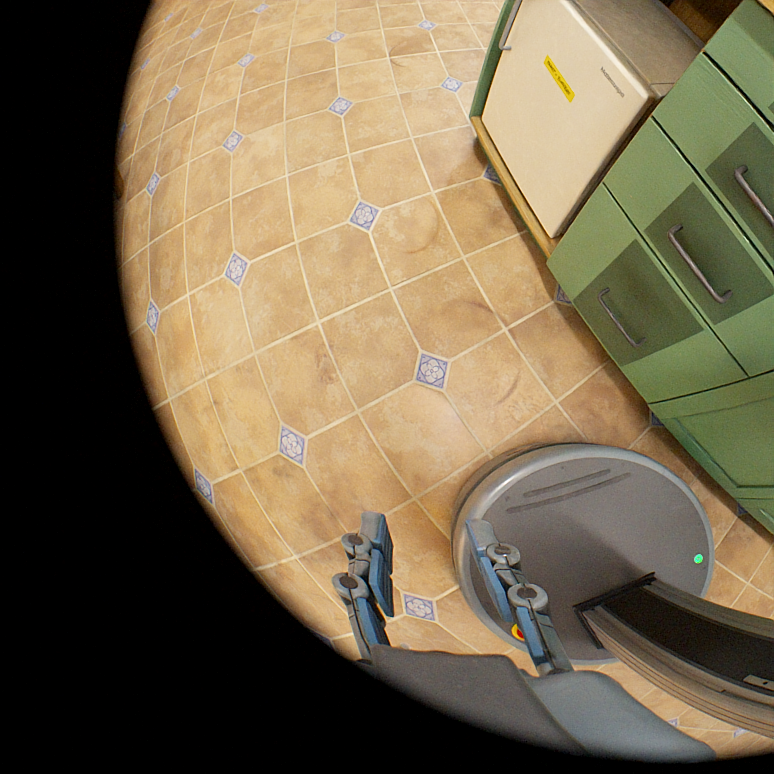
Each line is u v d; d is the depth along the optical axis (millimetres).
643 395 758
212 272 266
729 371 565
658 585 345
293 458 250
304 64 688
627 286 656
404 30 1070
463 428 576
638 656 152
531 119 755
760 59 385
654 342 662
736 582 596
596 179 714
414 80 993
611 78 578
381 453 420
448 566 330
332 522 221
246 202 417
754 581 614
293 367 373
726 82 421
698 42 887
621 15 703
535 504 390
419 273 715
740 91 419
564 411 743
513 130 817
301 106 642
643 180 552
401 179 803
